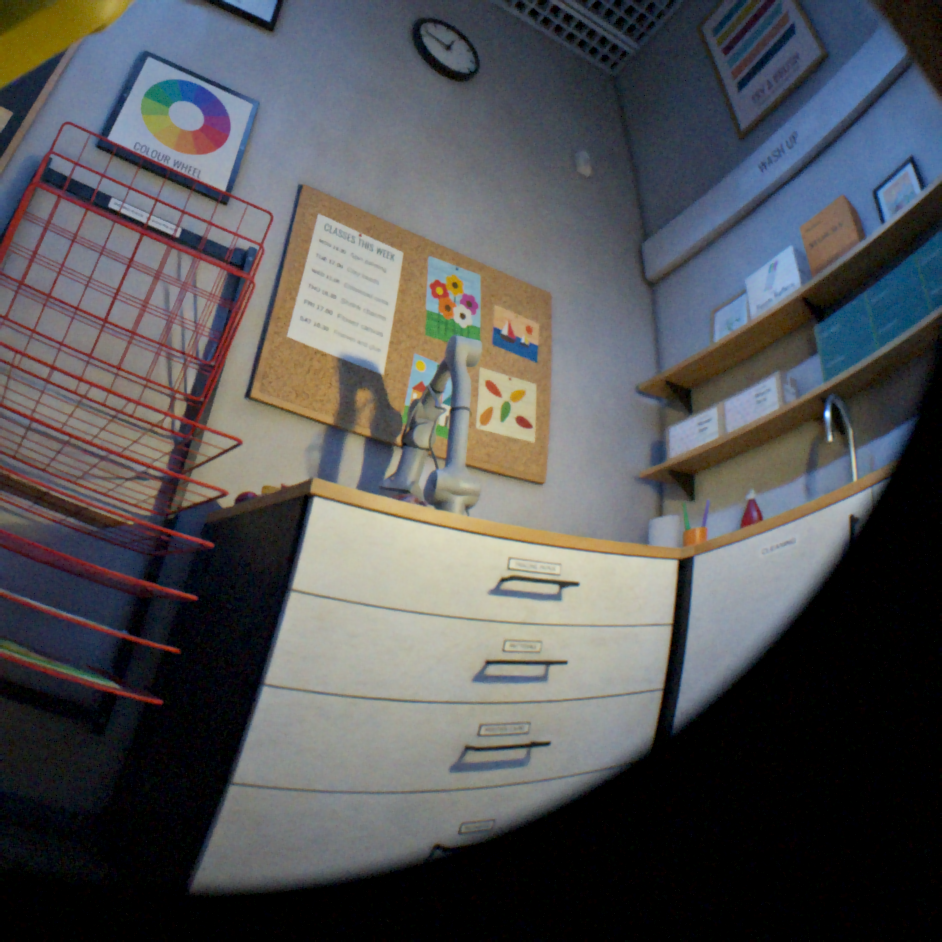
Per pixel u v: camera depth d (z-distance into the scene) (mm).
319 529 957
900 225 1122
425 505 1062
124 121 2006
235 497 1450
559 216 2427
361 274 1939
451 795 656
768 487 1314
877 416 1032
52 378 1500
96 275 1702
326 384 1687
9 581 1172
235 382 1640
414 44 2757
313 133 2252
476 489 1194
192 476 1454
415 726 749
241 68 2326
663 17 2946
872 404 1072
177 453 1480
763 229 1863
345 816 618
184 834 602
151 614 1214
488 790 664
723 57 2397
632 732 751
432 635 869
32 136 1892
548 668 850
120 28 2257
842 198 1389
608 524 1640
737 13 2369
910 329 942
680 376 1840
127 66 2165
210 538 1289
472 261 2111
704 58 2549
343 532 963
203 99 2159
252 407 1611
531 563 992
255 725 715
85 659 1105
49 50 794
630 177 2776
